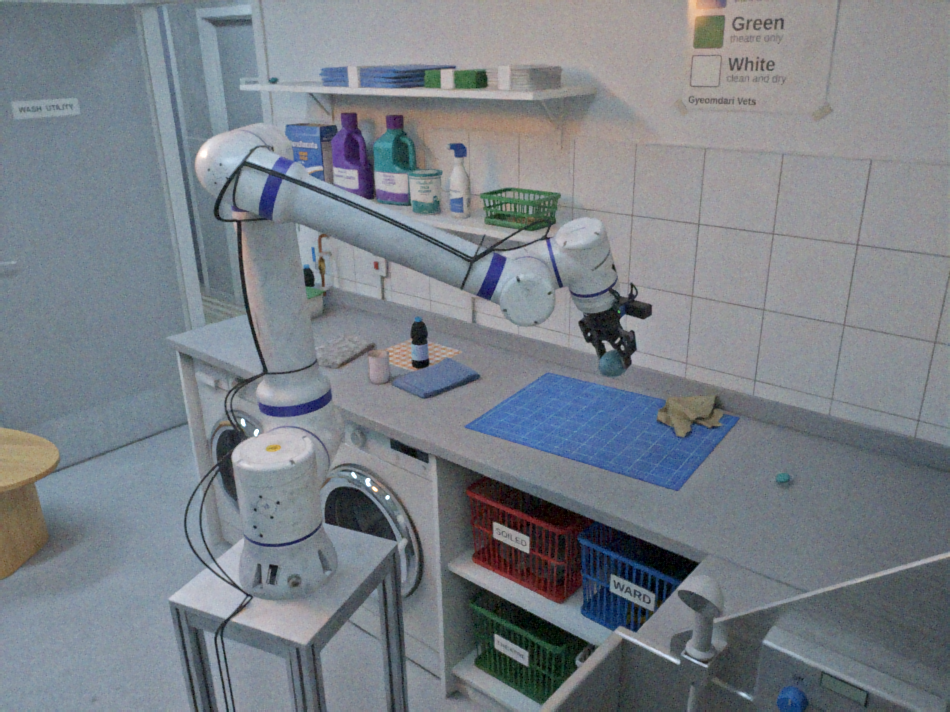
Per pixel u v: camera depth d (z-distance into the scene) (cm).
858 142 180.1
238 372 257.3
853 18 173.4
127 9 350.7
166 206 390.5
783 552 158.3
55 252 352.6
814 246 192.8
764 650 112.1
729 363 216.7
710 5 191.9
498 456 197.2
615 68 213.0
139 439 404.5
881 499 175.7
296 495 151.1
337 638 267.2
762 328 207.6
